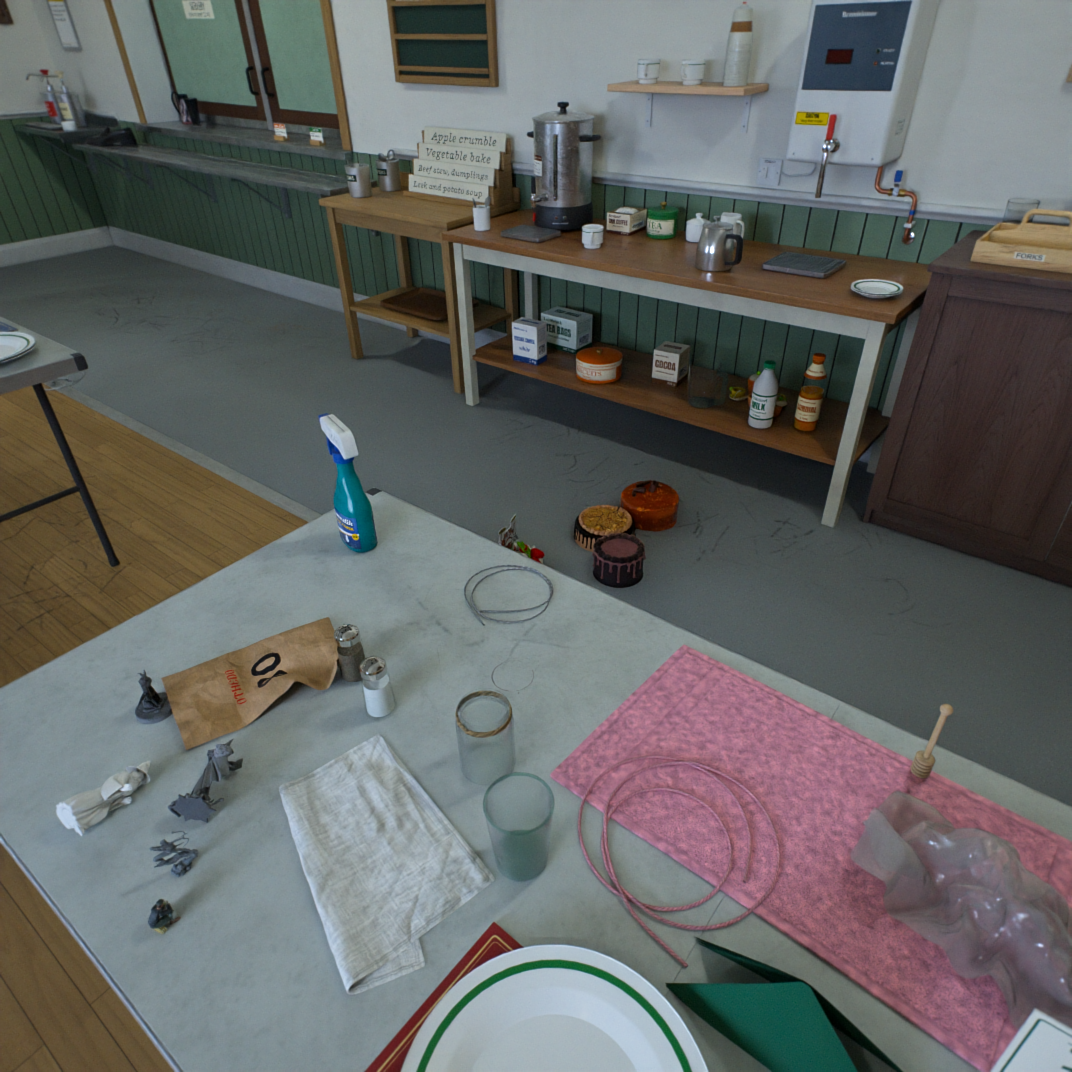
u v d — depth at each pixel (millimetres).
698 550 2523
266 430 3331
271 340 4267
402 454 3125
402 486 2910
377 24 3529
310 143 4189
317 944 742
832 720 954
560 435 3238
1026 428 2184
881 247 2620
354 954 724
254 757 930
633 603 2302
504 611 1142
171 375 3866
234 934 753
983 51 2235
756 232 2859
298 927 756
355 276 4438
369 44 3610
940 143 2393
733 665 1042
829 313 2302
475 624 1123
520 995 681
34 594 2403
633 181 3052
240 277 5178
